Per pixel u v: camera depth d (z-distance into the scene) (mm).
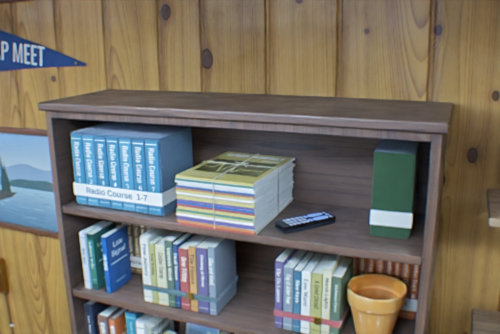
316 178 1447
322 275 1237
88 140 1406
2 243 2067
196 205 1284
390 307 1192
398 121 1036
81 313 1570
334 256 1295
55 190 1449
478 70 1259
